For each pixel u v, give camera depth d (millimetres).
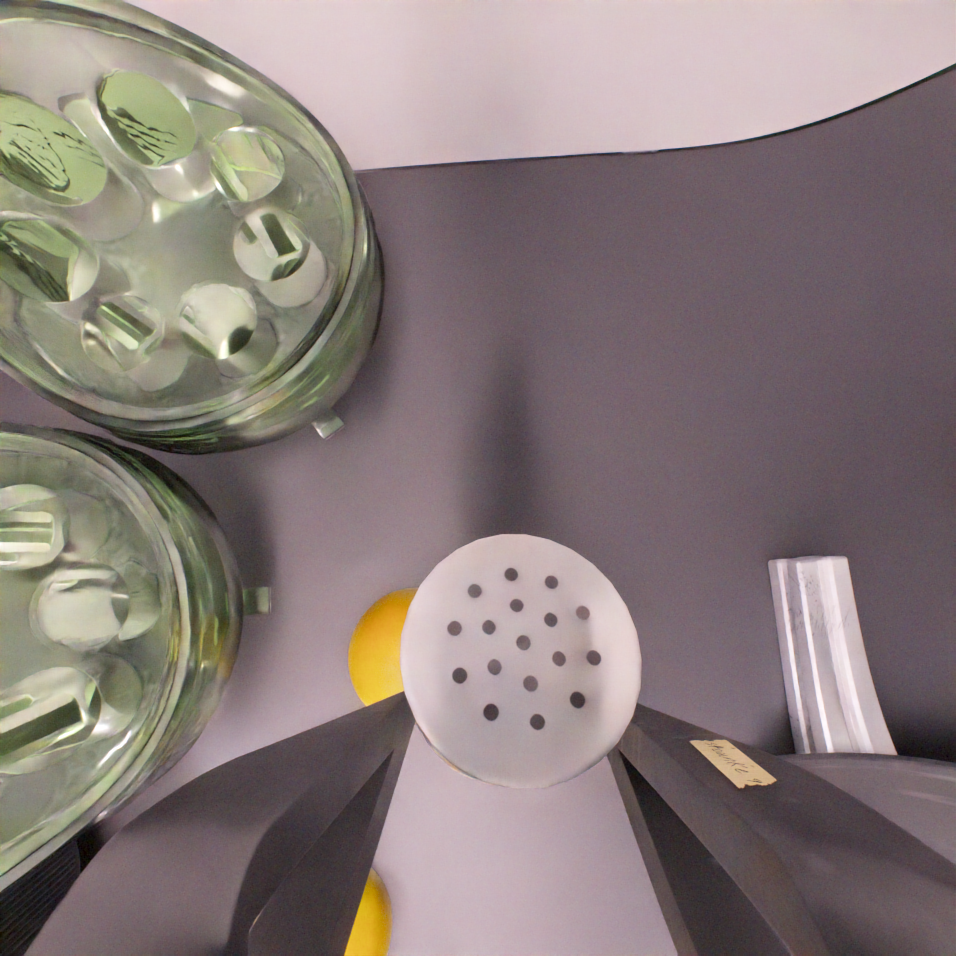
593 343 313
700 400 310
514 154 323
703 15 261
